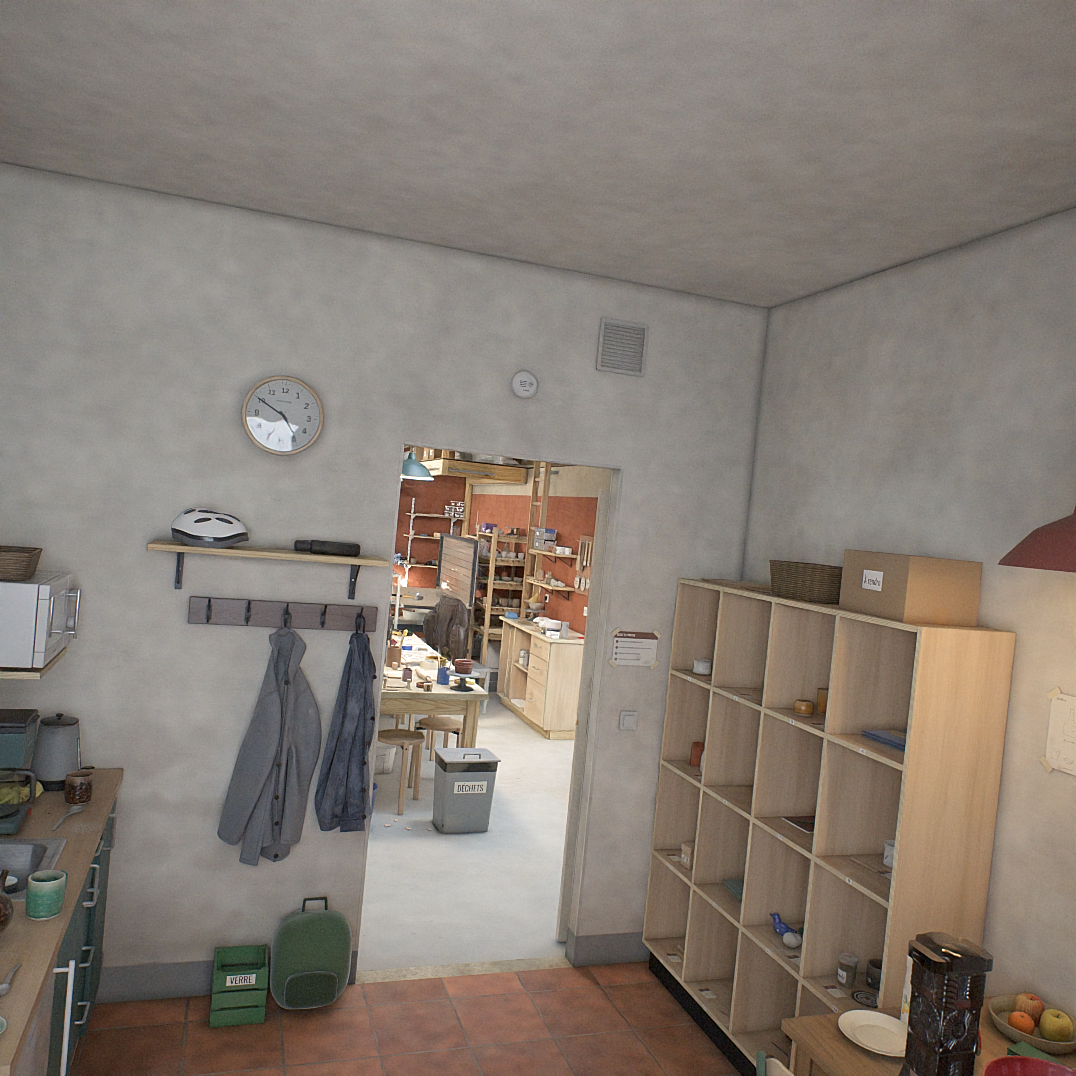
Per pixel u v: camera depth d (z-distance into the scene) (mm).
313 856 3607
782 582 3364
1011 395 2795
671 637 4069
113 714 3342
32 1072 1948
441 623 8849
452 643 8464
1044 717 2591
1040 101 2050
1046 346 2689
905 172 2503
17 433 3192
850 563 2997
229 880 3508
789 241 3174
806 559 3711
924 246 3090
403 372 3618
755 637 3701
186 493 3383
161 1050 3138
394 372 3606
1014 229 2837
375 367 3581
